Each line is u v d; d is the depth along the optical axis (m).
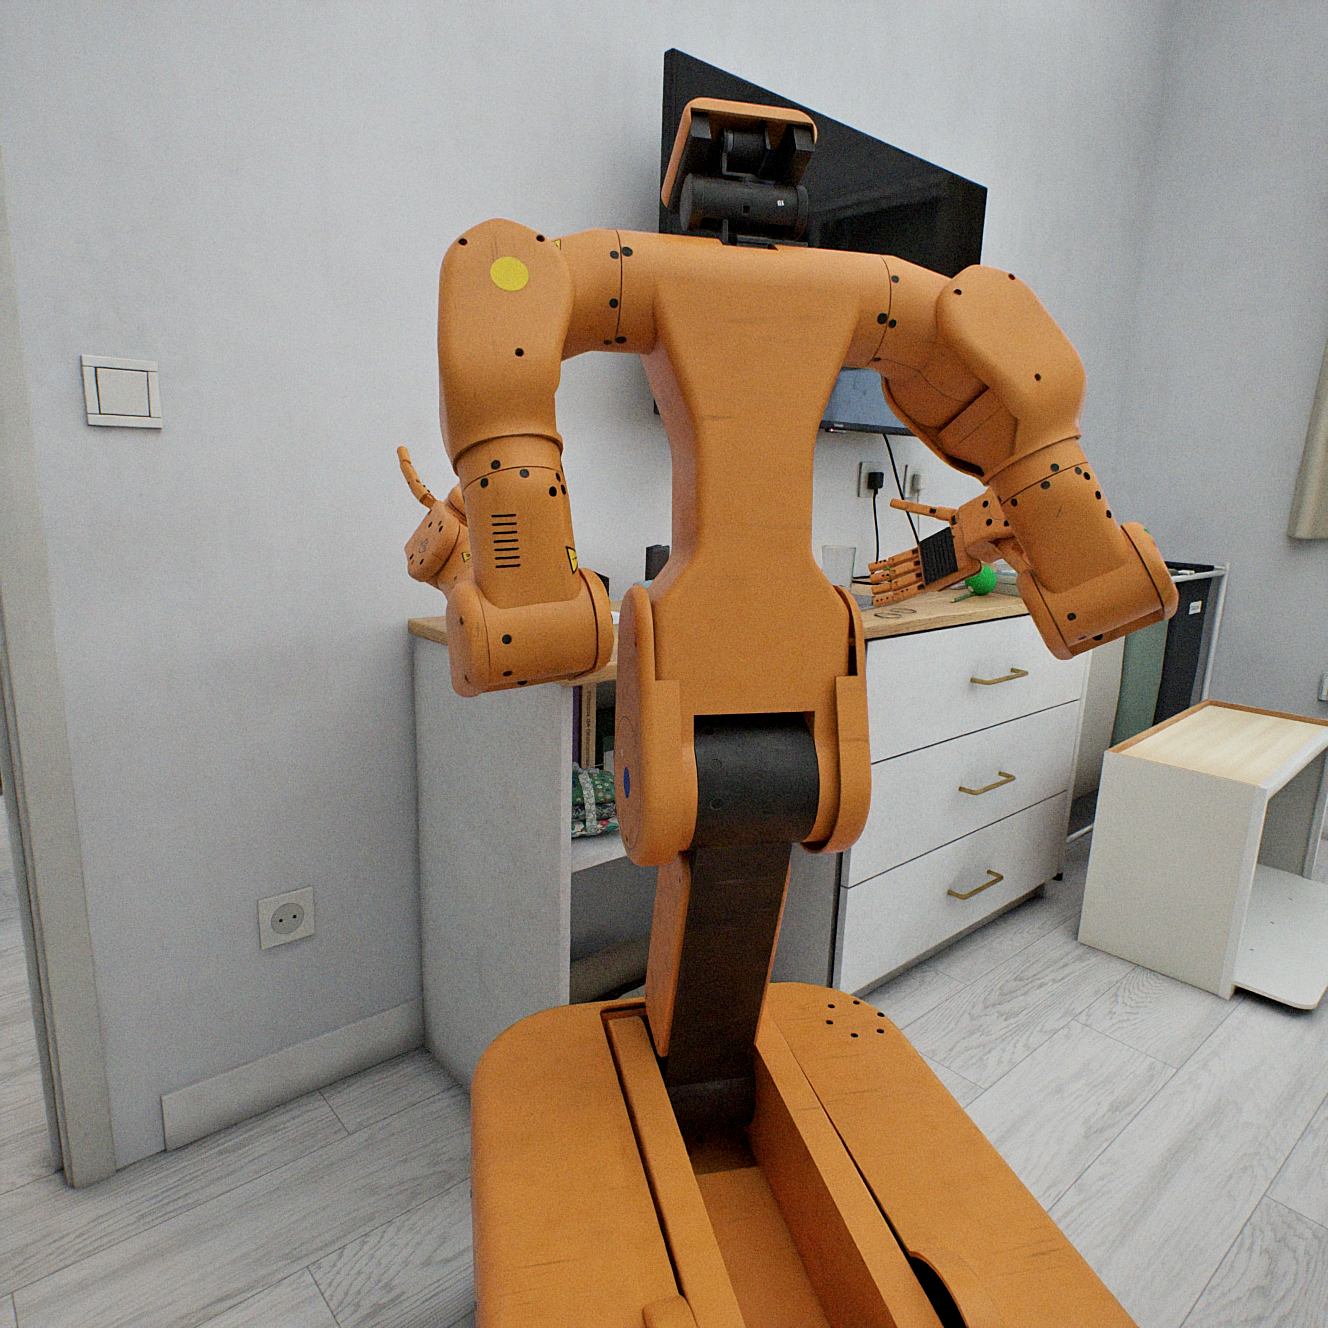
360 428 1.342
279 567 1.301
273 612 1.307
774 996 1.127
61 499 1.113
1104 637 0.944
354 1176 1.303
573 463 1.605
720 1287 0.720
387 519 1.395
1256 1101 1.526
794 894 1.720
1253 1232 1.256
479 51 1.358
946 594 1.953
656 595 0.816
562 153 1.480
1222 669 2.864
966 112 2.172
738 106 0.791
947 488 2.413
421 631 1.396
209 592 1.245
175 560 1.209
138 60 1.084
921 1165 0.857
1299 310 2.605
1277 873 2.356
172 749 1.250
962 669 1.747
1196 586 2.708
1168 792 1.862
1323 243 2.545
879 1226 0.783
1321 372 2.545
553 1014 1.075
